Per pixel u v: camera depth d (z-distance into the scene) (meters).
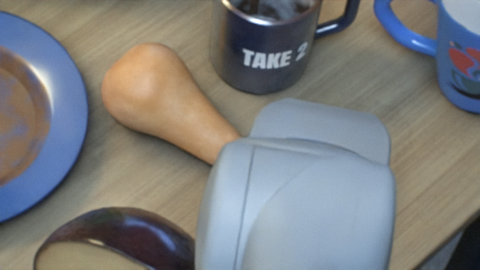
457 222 0.935
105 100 0.921
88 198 0.921
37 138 0.933
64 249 0.789
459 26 0.897
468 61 0.924
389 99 0.990
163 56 0.914
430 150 0.967
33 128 0.943
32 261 0.889
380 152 0.722
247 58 0.940
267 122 0.735
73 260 0.793
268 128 0.730
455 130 0.979
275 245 0.444
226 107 0.973
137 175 0.935
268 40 0.917
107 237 0.770
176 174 0.938
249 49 0.930
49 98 0.946
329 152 0.540
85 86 0.973
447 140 0.973
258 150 0.485
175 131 0.916
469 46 0.907
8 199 0.894
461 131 0.979
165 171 0.938
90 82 0.976
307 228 0.452
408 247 0.920
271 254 0.440
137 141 0.950
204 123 0.916
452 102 0.987
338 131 0.736
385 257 0.460
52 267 0.810
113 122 0.958
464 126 0.982
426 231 0.929
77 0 1.018
